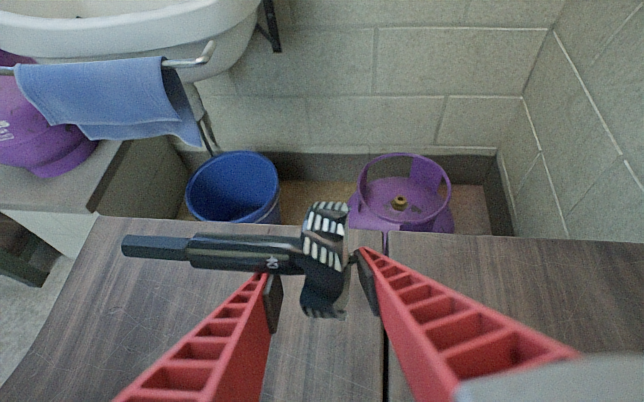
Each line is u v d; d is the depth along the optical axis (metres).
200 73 0.568
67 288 0.219
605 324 0.175
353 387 0.171
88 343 0.197
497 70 0.876
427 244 0.212
